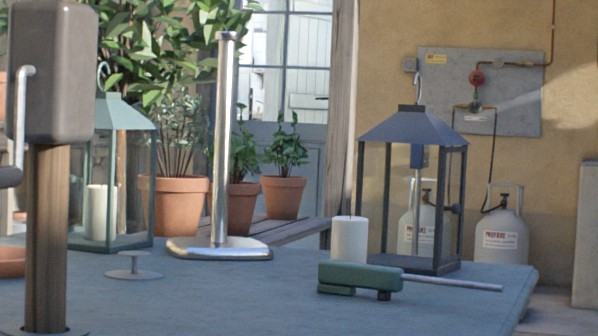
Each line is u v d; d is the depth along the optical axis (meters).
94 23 1.110
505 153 6.516
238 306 1.313
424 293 1.463
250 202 3.321
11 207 5.425
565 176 6.429
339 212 5.258
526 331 5.066
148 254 1.492
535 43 6.435
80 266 1.562
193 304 1.312
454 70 6.559
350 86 5.212
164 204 3.044
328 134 5.252
